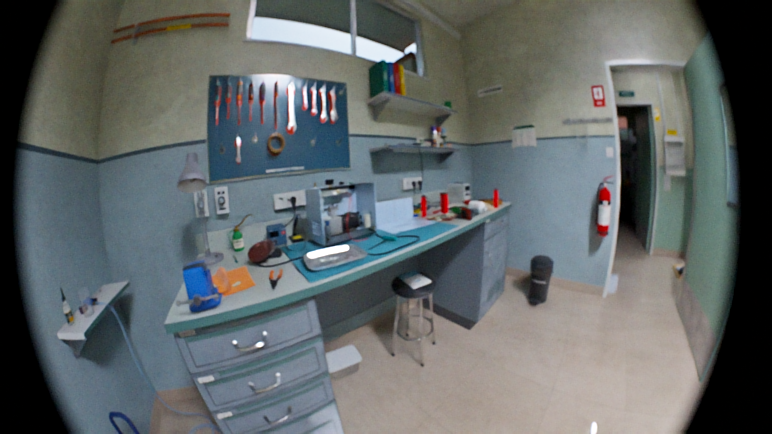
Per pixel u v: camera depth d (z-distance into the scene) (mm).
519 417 753
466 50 2445
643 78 1225
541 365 1027
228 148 1048
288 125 1223
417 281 1396
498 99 2233
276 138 1223
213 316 462
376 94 1567
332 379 1266
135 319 654
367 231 1162
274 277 718
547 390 827
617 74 1651
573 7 1170
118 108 557
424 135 2070
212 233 1003
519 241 2232
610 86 1102
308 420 673
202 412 772
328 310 1456
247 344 548
